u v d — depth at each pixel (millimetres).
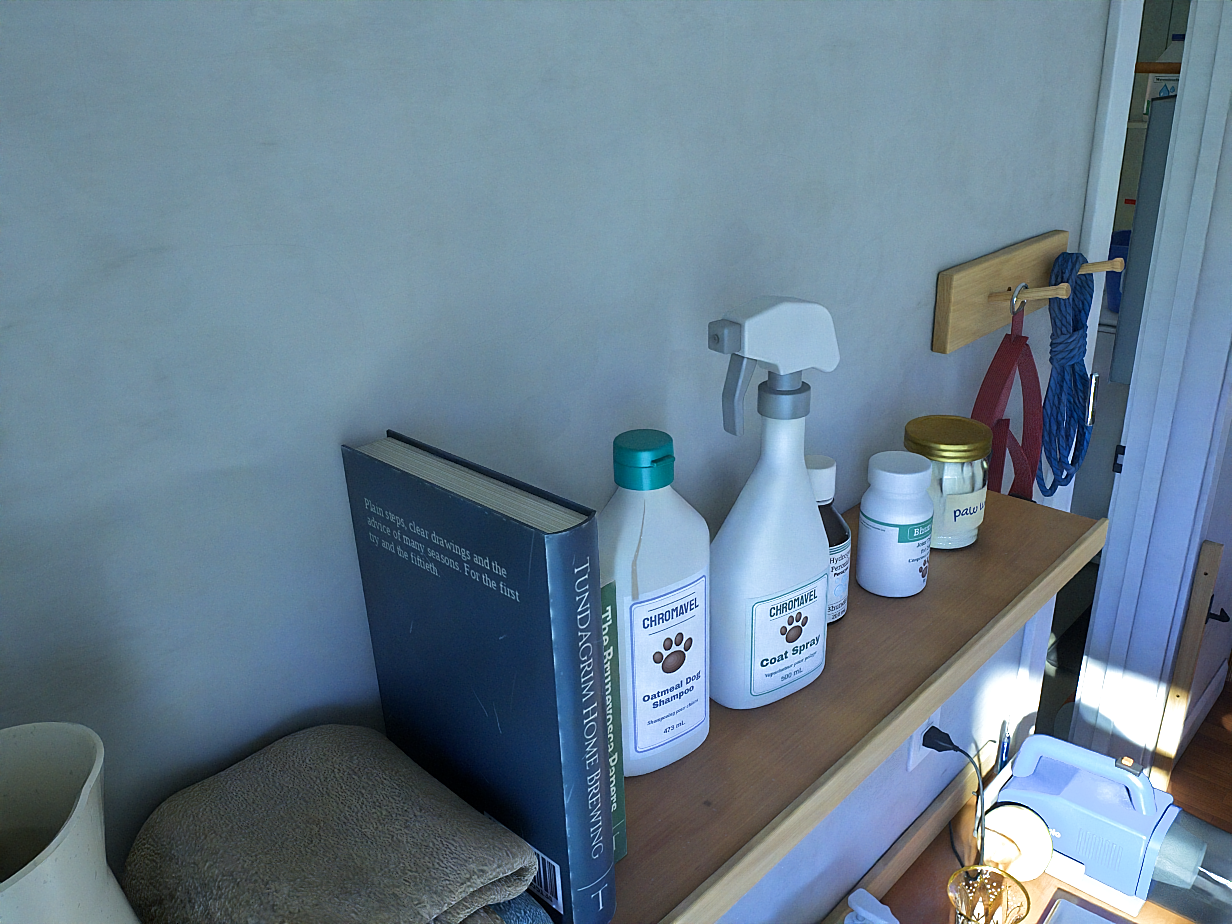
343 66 470
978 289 993
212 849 440
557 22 556
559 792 465
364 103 483
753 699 663
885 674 700
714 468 772
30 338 401
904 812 1265
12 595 421
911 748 1215
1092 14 1081
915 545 775
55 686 444
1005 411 1173
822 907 1149
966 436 836
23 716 436
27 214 389
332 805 470
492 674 474
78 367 418
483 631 467
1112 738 2378
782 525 633
